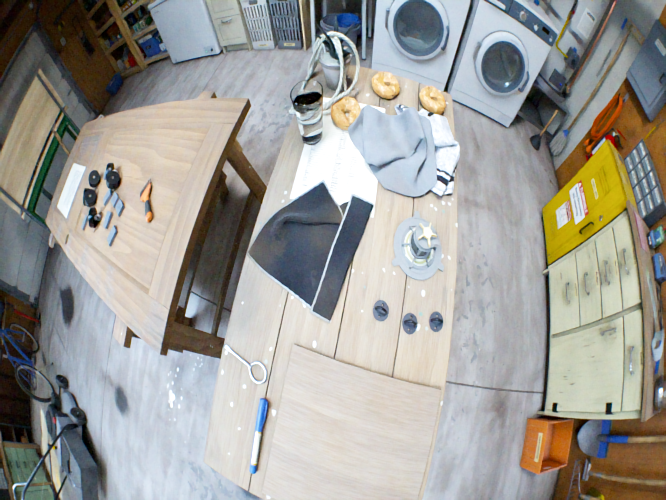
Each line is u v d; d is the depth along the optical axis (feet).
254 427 1.312
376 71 2.187
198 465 3.282
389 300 1.530
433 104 1.918
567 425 2.654
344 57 1.847
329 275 1.579
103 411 3.347
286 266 1.607
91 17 3.890
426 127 1.711
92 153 2.637
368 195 1.749
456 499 3.020
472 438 3.352
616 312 1.654
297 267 1.603
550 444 2.975
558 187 4.868
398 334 1.468
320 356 1.414
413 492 1.140
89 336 3.900
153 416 3.493
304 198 1.750
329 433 1.279
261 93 5.808
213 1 4.886
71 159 2.739
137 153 2.401
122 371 3.717
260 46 6.444
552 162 5.141
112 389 3.558
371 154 1.742
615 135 2.105
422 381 1.374
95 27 4.425
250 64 6.315
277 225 1.647
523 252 4.325
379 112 1.855
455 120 5.400
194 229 1.995
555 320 3.332
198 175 2.137
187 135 2.375
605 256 2.062
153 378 3.734
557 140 4.571
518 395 3.474
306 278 1.581
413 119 1.673
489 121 5.457
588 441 2.094
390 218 1.693
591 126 3.129
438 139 1.726
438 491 3.116
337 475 1.200
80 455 2.182
